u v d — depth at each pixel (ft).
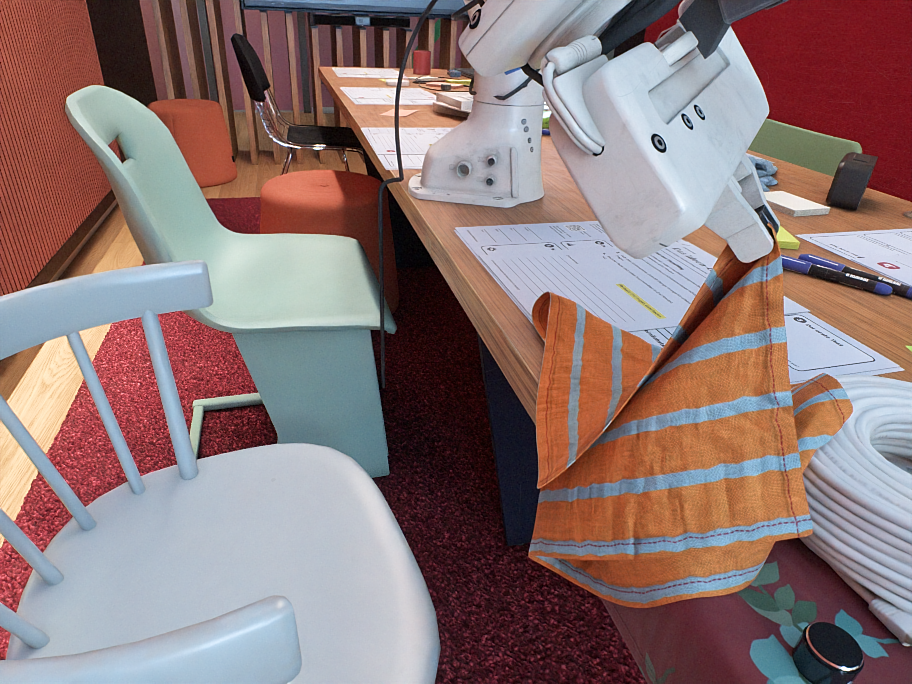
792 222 2.902
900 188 6.531
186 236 4.335
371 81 7.613
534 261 2.260
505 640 3.460
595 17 0.865
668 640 0.976
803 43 7.575
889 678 0.859
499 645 3.428
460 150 2.882
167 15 12.339
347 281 4.360
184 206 4.337
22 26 6.307
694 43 0.864
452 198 2.923
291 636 1.000
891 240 2.715
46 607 1.905
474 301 2.014
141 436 4.903
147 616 1.917
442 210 2.808
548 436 1.345
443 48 13.876
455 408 5.468
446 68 13.783
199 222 4.483
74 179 7.488
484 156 2.870
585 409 1.380
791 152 4.788
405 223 8.001
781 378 0.965
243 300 4.130
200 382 5.659
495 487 4.573
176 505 2.340
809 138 4.646
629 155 0.727
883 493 0.936
